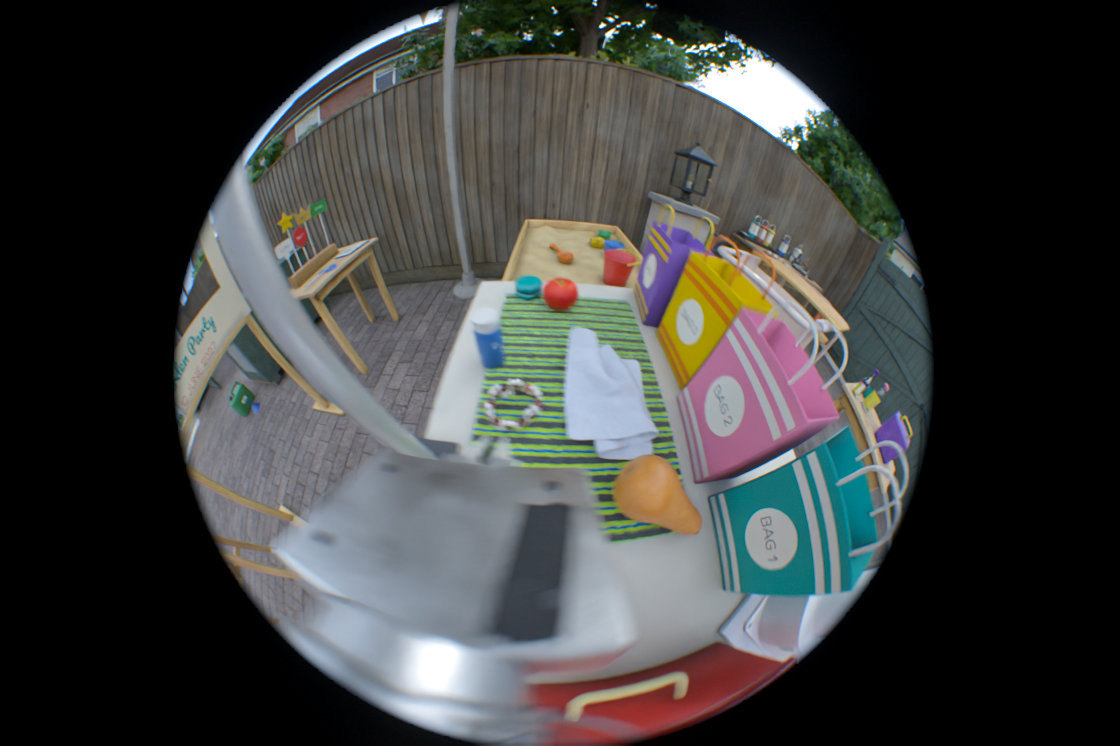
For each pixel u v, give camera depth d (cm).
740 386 17.7
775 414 12.8
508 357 33.5
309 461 74.1
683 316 30.4
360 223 125.9
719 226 135.9
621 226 149.1
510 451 24.7
